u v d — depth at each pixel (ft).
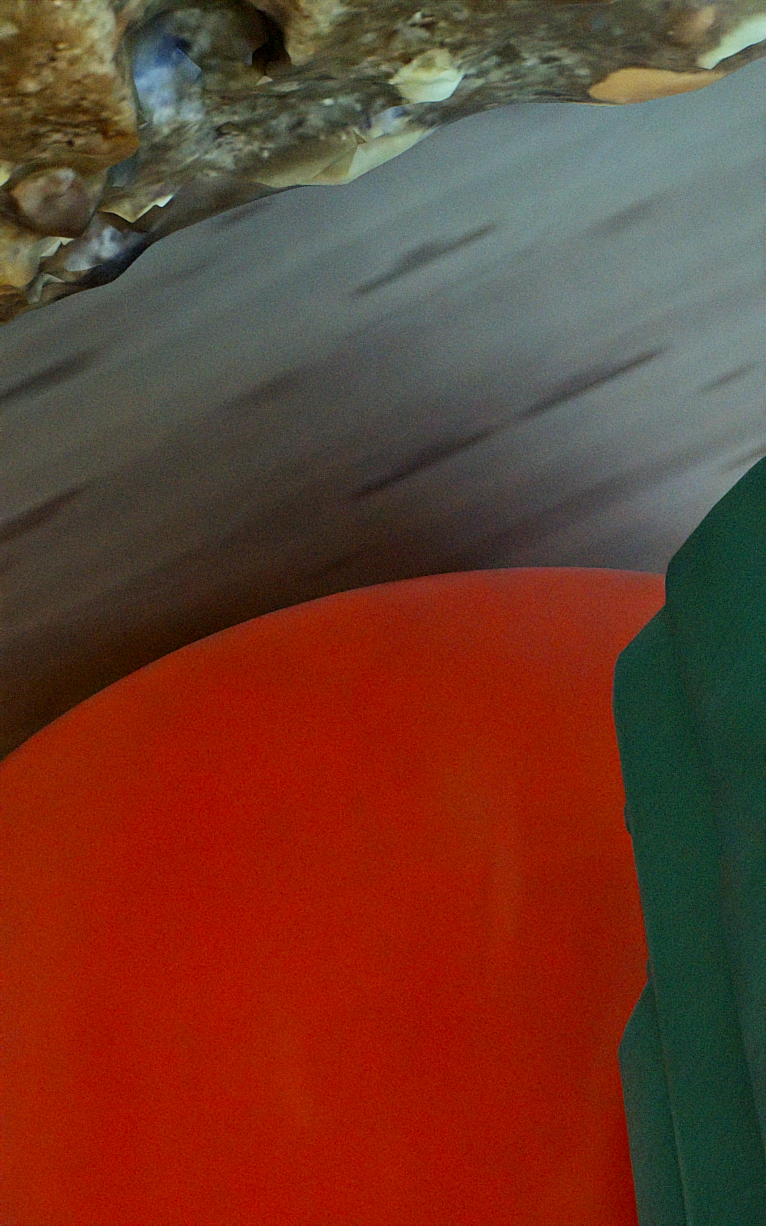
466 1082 0.300
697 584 0.294
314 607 0.401
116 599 0.464
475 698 0.370
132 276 0.449
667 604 0.299
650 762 0.283
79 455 0.457
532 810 0.345
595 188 0.444
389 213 0.446
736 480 0.458
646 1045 0.251
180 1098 0.311
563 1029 0.306
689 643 0.287
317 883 0.339
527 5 0.381
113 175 0.387
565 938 0.321
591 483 0.459
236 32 0.383
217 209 0.409
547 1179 0.284
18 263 0.388
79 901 0.358
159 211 0.402
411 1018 0.311
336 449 0.457
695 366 0.453
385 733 0.366
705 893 0.257
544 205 0.445
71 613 0.465
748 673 0.273
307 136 0.401
